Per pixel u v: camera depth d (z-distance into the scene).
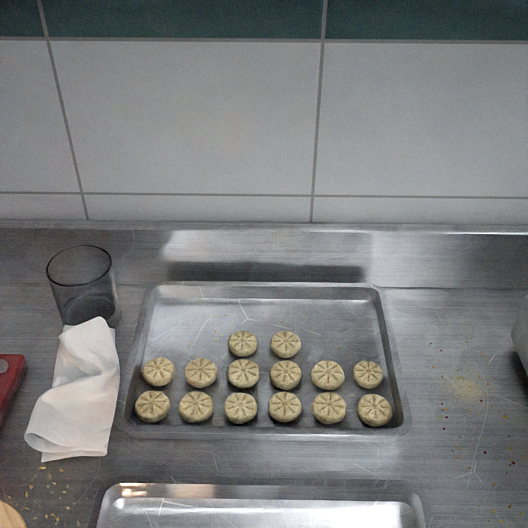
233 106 0.701
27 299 0.830
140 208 0.795
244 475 0.625
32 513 0.593
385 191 0.772
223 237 0.796
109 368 0.686
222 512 0.590
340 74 0.674
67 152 0.743
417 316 0.806
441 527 0.582
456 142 0.726
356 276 0.836
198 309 0.810
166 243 0.804
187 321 0.792
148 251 0.813
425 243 0.797
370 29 0.642
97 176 0.765
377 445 0.653
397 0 0.623
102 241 0.804
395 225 0.796
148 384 0.712
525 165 0.745
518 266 0.820
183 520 0.584
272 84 0.683
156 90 0.690
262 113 0.706
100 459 0.639
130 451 0.646
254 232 0.790
